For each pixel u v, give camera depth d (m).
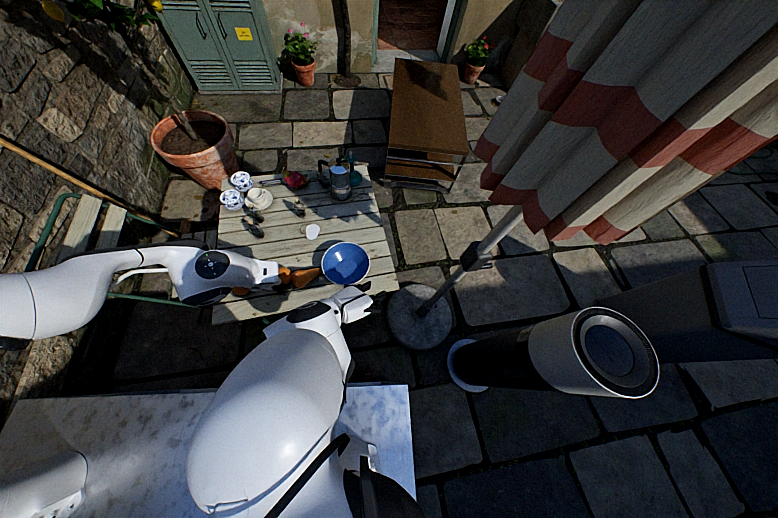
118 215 1.049
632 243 2.046
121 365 1.379
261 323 1.537
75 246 0.896
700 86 0.223
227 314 0.853
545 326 0.791
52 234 1.157
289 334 0.252
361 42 2.617
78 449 0.639
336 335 0.480
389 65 2.999
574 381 0.678
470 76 2.854
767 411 1.530
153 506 0.603
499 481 1.275
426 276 1.766
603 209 0.350
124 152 1.603
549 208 0.380
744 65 0.212
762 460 1.408
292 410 0.154
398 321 1.542
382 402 0.738
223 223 1.013
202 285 0.556
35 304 0.351
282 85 2.637
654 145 0.275
